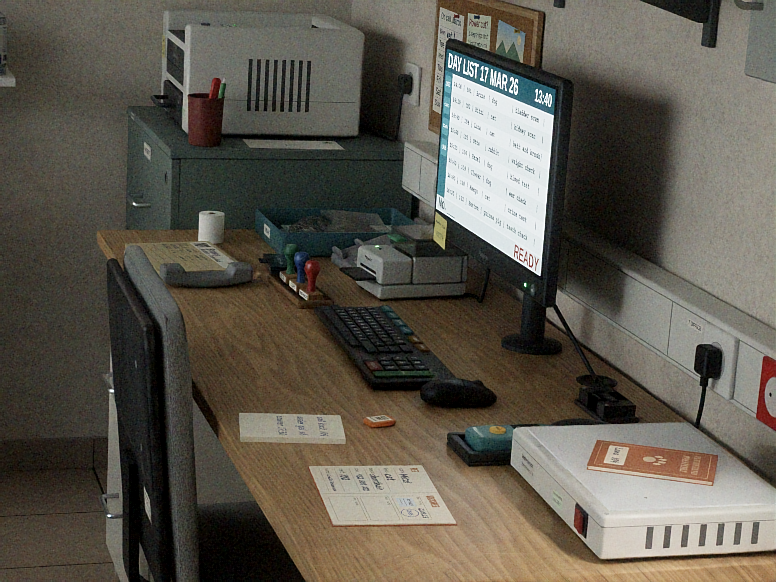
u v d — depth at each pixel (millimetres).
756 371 2279
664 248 2669
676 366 2499
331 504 2145
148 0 4135
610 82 2848
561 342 2942
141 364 2409
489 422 2503
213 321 2941
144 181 3937
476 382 2570
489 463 2322
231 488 3315
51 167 4166
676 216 2629
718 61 2497
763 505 2065
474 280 3335
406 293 3145
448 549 2037
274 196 3691
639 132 2747
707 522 2038
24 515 4042
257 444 2353
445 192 3014
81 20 4102
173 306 2408
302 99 3789
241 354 2761
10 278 4202
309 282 3081
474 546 2050
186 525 2453
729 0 2464
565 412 2570
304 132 3808
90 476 4307
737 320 2380
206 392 2561
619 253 2746
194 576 2475
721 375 2350
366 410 2523
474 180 2875
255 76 3751
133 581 2646
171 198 3629
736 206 2452
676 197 2628
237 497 3323
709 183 2528
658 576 2019
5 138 4119
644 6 2724
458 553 2027
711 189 2522
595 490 2076
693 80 2571
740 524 2049
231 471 3307
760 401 2251
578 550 2057
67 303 4257
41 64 4101
